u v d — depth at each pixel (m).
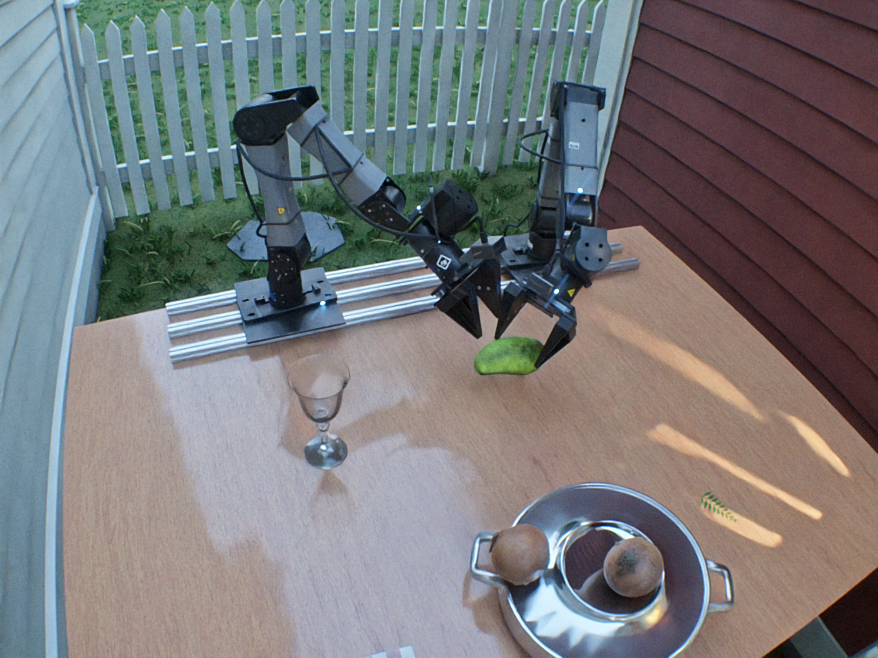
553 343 0.961
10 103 1.374
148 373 1.006
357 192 0.927
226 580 0.732
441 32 2.704
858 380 1.085
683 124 1.448
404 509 0.846
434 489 0.876
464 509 0.853
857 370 1.086
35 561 1.098
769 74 1.137
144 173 2.597
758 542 0.821
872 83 0.904
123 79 2.258
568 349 1.138
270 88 2.567
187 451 0.887
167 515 0.796
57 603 1.112
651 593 0.689
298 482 0.866
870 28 0.873
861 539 0.818
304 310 1.130
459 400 1.018
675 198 1.547
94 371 0.996
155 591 0.703
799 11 1.013
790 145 1.146
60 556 1.225
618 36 1.564
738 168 1.307
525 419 0.995
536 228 1.240
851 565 0.781
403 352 1.099
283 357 1.066
